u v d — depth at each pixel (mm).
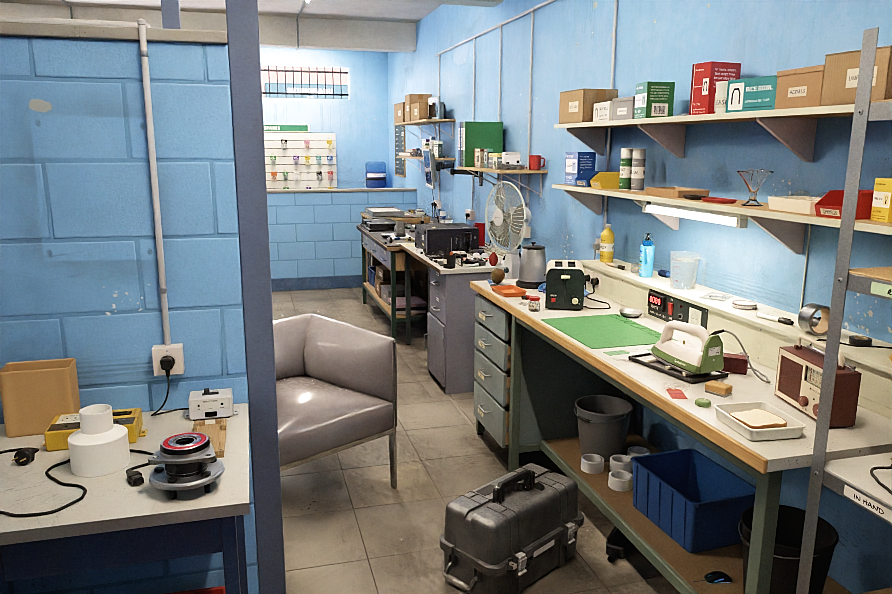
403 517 3066
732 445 1752
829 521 2380
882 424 1858
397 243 5704
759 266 2644
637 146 3426
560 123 3683
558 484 2678
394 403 3233
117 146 1805
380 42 7544
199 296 1932
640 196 2954
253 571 2137
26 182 1767
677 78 3082
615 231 3676
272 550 2148
